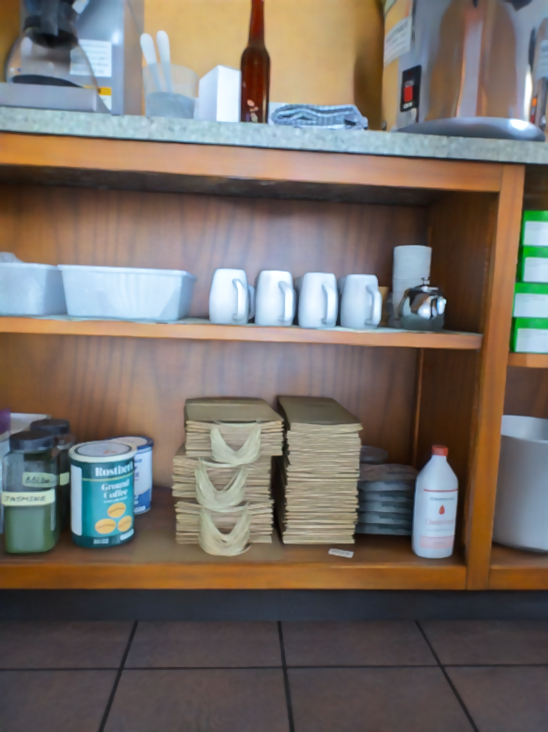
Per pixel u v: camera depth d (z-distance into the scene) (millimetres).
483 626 1195
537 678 1031
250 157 996
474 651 1105
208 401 1389
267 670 1022
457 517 1217
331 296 1113
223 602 1169
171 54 1406
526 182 1170
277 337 1060
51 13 945
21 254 1428
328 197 1417
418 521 1158
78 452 1150
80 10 1067
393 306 1402
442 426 1323
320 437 1178
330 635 1139
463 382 1208
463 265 1228
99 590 1147
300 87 1438
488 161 1021
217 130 966
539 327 1095
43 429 1192
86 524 1135
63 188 1416
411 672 1033
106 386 1486
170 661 1037
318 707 933
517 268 1094
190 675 1000
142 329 1040
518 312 1101
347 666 1046
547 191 1247
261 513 1198
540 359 1103
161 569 1079
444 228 1352
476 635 1160
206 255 1462
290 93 1438
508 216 1041
